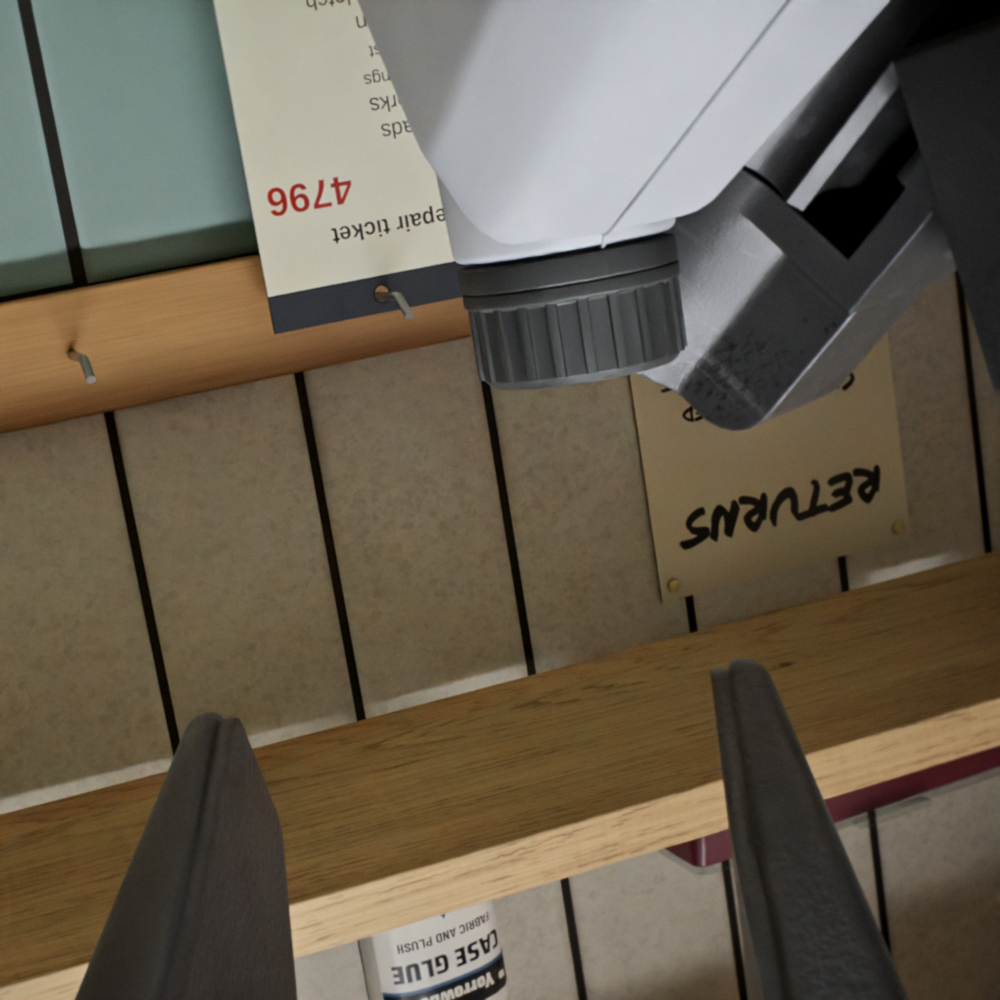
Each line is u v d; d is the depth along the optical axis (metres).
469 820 0.656
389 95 0.759
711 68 0.220
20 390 0.751
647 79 0.219
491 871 0.628
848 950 0.073
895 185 0.313
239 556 0.808
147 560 0.796
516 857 0.630
